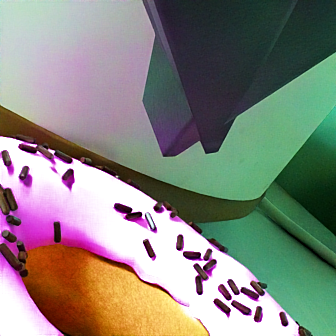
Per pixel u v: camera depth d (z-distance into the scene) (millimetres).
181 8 50
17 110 164
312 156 482
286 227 350
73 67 162
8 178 114
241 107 71
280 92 194
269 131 204
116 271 133
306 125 223
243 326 128
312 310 268
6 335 77
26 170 118
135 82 168
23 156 124
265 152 212
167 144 78
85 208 130
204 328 130
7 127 164
